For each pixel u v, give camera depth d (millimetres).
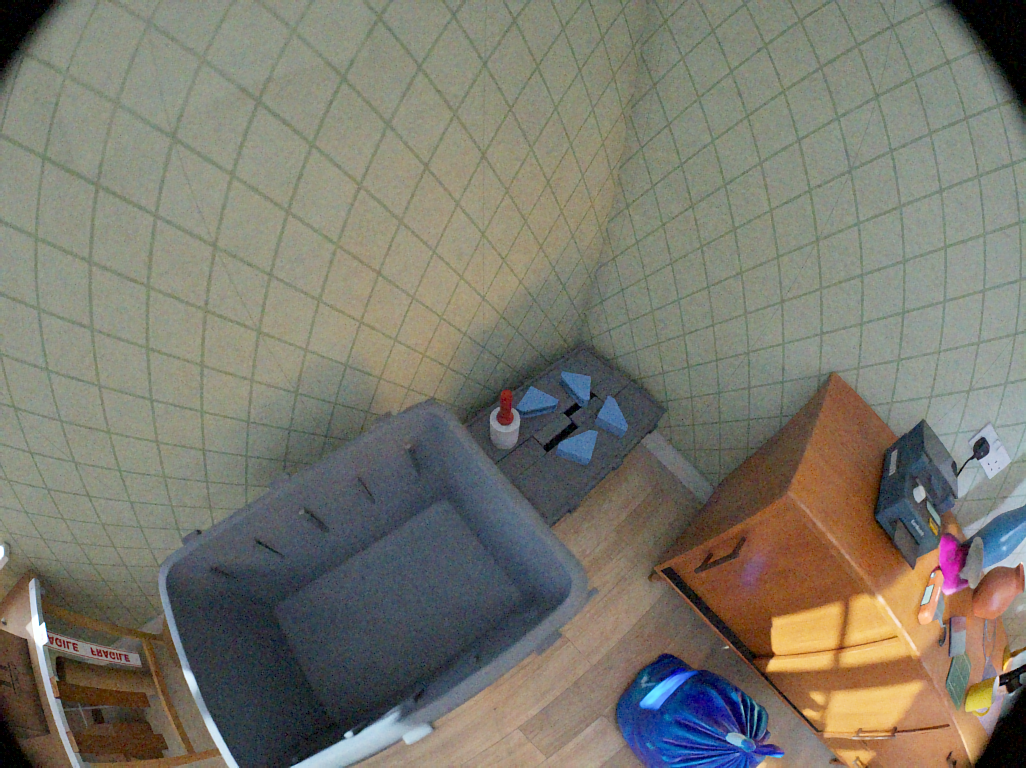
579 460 978
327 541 599
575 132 691
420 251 683
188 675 262
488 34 410
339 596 634
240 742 240
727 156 606
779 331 728
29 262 149
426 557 704
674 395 1157
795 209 543
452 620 625
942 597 227
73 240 205
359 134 437
